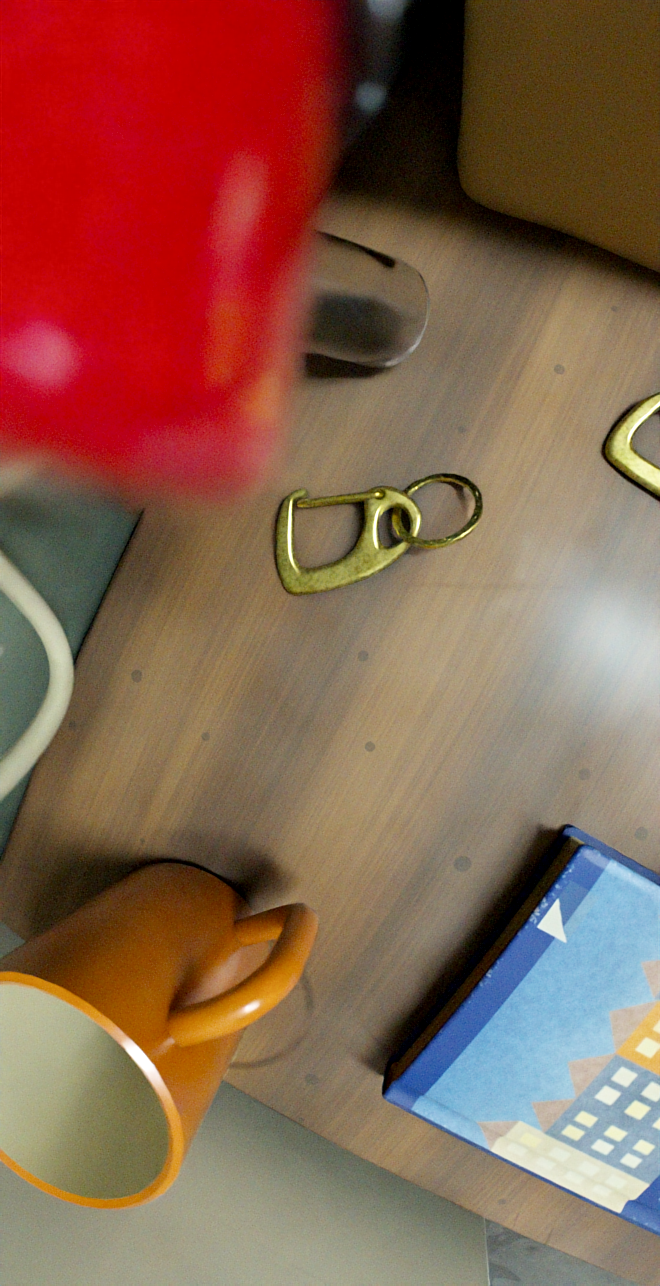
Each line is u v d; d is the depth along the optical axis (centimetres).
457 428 19.4
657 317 17.8
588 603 18.5
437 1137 19.4
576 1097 16.2
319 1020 20.4
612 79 11.6
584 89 12.3
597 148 14.1
